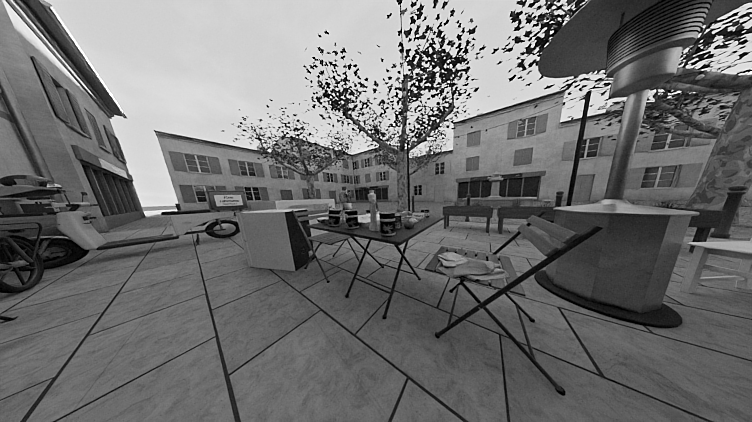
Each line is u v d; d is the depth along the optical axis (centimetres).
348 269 138.7
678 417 43.1
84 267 162.0
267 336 72.9
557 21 300.8
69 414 47.8
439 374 55.2
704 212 142.3
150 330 78.5
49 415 47.6
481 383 52.2
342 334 72.8
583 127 195.9
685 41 63.3
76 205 156.0
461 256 78.3
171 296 106.6
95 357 65.4
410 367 57.8
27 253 130.5
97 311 93.9
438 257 79.0
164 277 134.4
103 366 61.6
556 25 298.3
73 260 169.1
